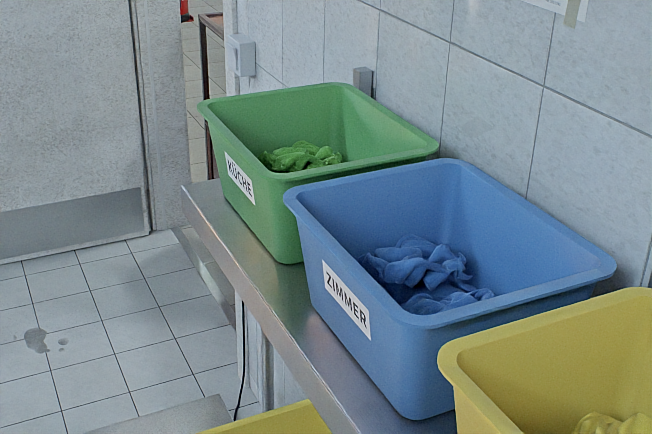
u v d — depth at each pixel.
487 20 1.027
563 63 0.915
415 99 1.228
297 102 1.268
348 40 1.394
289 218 1.027
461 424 0.681
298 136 1.289
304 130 1.290
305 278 1.050
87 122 2.933
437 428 0.806
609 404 0.793
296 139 1.289
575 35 0.889
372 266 0.938
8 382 2.447
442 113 1.168
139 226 3.217
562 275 0.867
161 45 2.956
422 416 0.808
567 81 0.915
